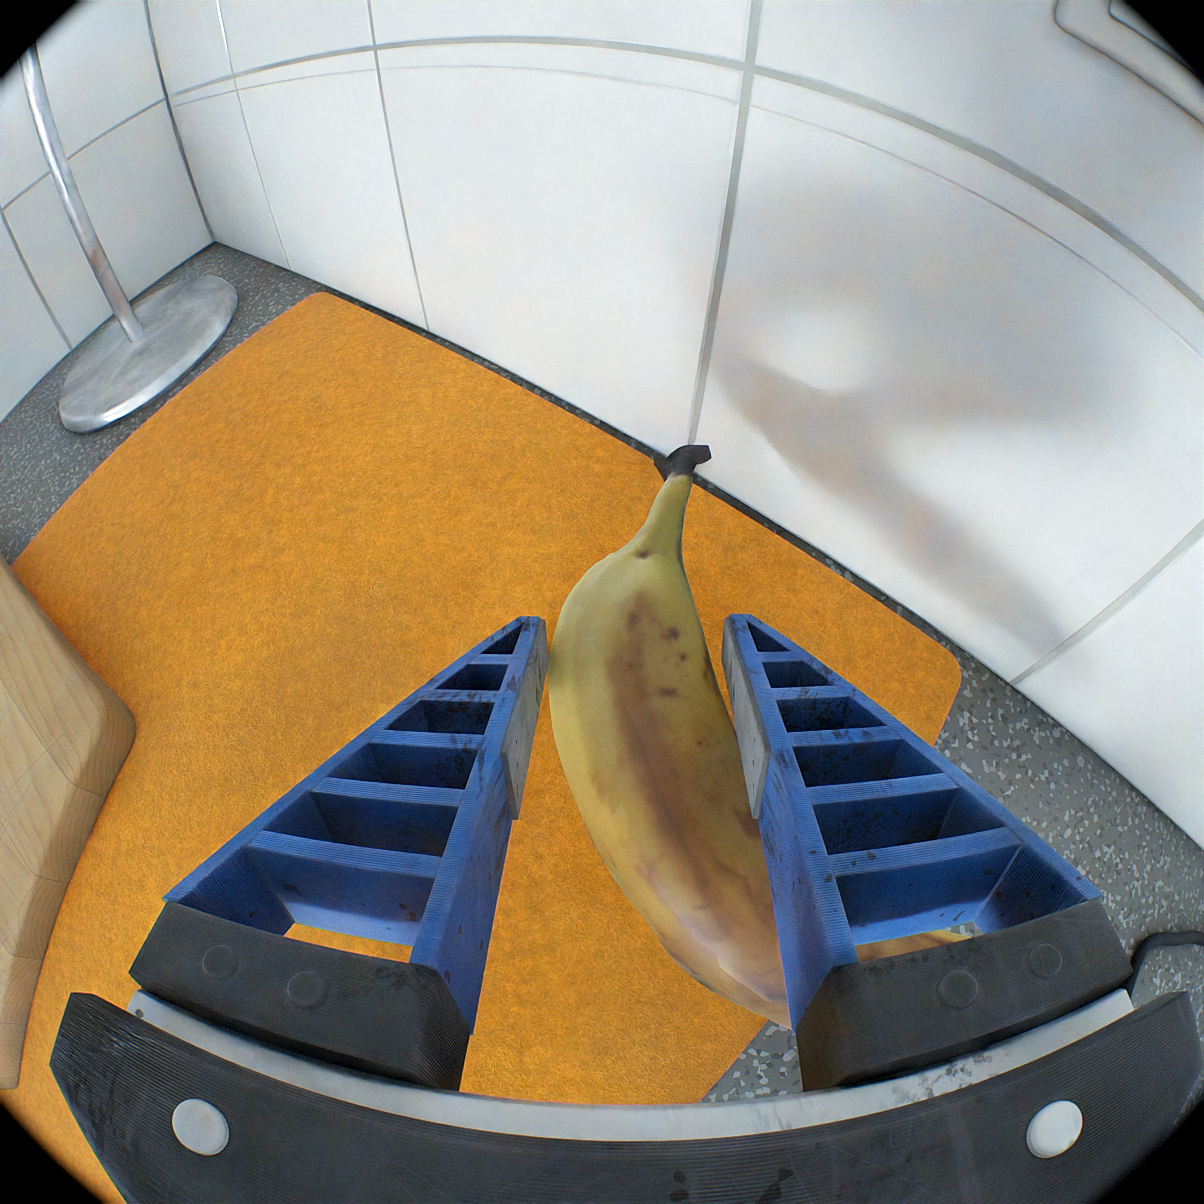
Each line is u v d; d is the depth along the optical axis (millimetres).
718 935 94
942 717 175
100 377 255
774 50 87
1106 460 105
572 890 151
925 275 110
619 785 103
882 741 81
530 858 155
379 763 87
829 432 166
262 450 230
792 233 125
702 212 137
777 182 116
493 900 74
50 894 122
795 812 69
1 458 247
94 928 128
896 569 186
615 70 113
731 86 101
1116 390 92
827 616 193
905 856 59
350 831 77
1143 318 76
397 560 202
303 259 292
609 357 205
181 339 265
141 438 239
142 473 227
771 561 204
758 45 88
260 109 198
